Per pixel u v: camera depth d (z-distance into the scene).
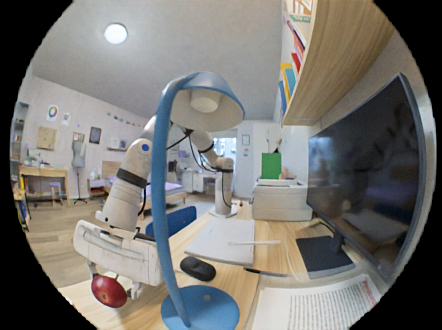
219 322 0.077
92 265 0.079
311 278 0.154
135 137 3.452
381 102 0.083
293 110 0.554
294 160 1.287
